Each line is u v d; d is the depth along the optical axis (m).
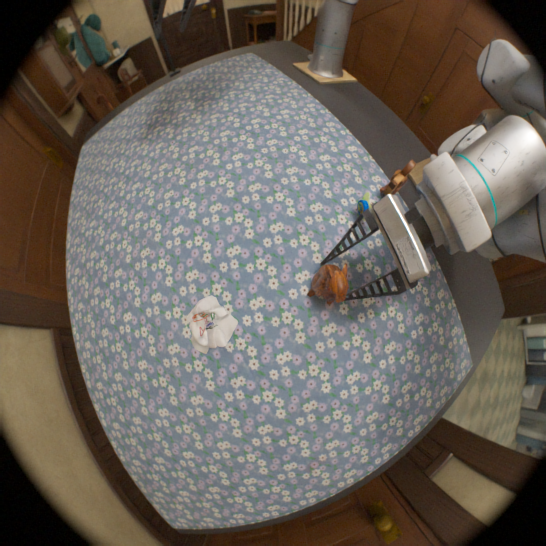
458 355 0.303
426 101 0.649
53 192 0.438
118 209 0.380
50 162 0.398
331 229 0.369
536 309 0.335
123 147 0.442
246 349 0.314
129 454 0.231
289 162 0.409
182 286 0.338
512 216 0.122
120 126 0.479
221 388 0.295
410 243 0.159
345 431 0.275
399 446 0.256
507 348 1.071
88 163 0.438
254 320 0.326
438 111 0.650
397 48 0.582
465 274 0.353
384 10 0.422
